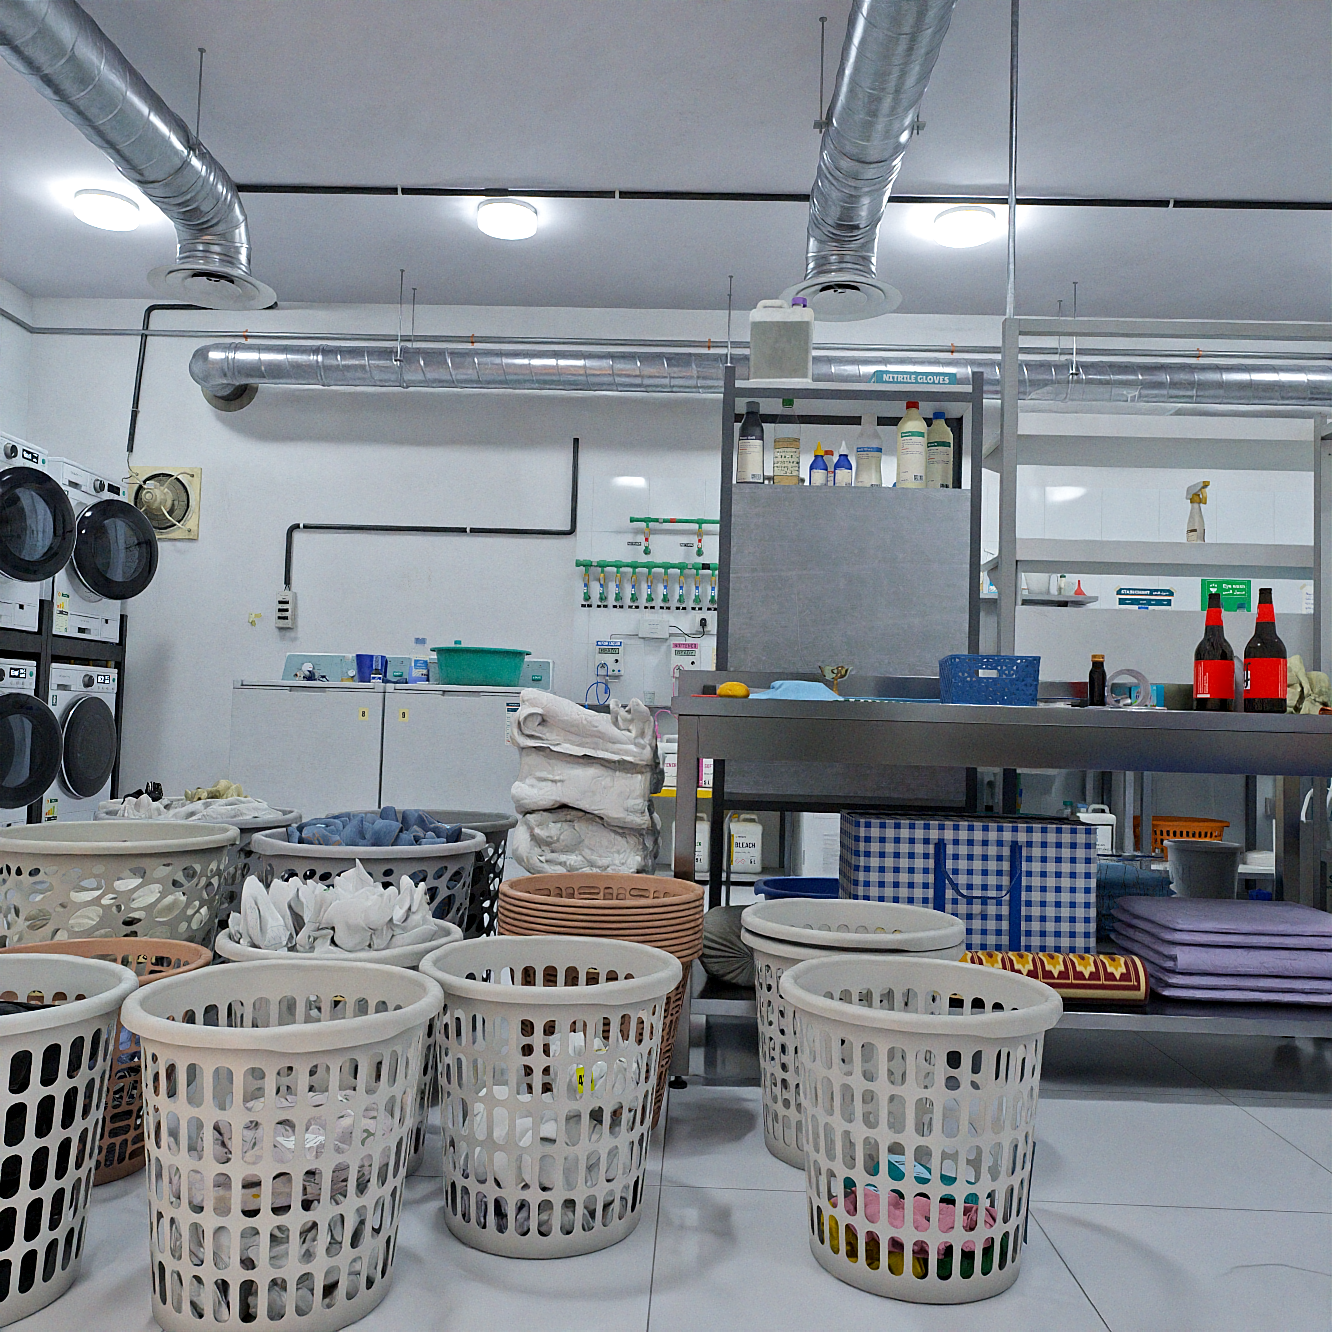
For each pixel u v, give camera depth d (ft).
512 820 9.646
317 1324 4.736
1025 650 10.600
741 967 8.528
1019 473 19.948
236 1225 4.616
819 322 20.178
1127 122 13.647
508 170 15.297
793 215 16.395
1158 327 10.715
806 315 11.017
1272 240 16.753
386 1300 5.075
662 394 20.189
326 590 20.173
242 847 9.249
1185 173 14.839
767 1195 6.330
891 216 16.334
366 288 19.695
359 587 20.160
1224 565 10.624
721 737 8.233
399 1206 5.310
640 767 8.722
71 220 17.282
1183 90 12.937
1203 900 9.489
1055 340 20.049
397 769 16.835
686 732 8.235
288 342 20.419
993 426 20.002
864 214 12.904
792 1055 6.714
